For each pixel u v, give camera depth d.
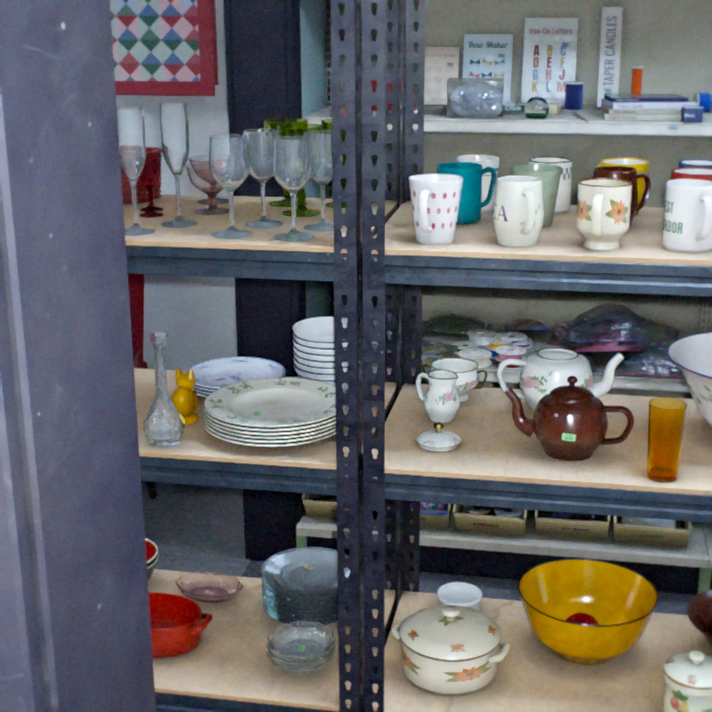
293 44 3.233
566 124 3.214
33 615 0.677
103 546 0.760
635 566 3.470
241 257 1.922
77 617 0.725
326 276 1.905
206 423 2.108
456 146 3.735
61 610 0.701
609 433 2.136
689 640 2.357
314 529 3.559
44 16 0.640
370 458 1.983
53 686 0.698
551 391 2.020
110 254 0.747
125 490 0.793
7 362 0.631
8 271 0.622
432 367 2.297
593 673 2.244
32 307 0.643
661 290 1.812
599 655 2.208
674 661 2.075
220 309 4.108
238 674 2.246
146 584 0.859
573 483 1.932
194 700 2.196
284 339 3.466
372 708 2.127
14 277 0.624
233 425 2.036
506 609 2.478
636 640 2.231
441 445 2.050
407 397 2.331
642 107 3.209
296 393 2.213
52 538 0.683
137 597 0.826
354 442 1.980
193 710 2.204
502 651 2.179
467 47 3.618
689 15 3.495
